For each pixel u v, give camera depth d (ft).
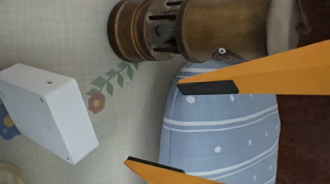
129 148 1.377
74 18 1.042
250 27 0.812
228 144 1.389
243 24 0.823
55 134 0.718
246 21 0.817
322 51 0.293
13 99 0.797
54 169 1.071
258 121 1.608
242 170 1.503
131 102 1.347
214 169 1.364
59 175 1.093
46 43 0.969
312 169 2.301
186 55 0.996
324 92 0.303
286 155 2.427
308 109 2.252
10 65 0.888
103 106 1.223
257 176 1.676
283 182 2.480
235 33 0.845
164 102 1.554
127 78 1.312
